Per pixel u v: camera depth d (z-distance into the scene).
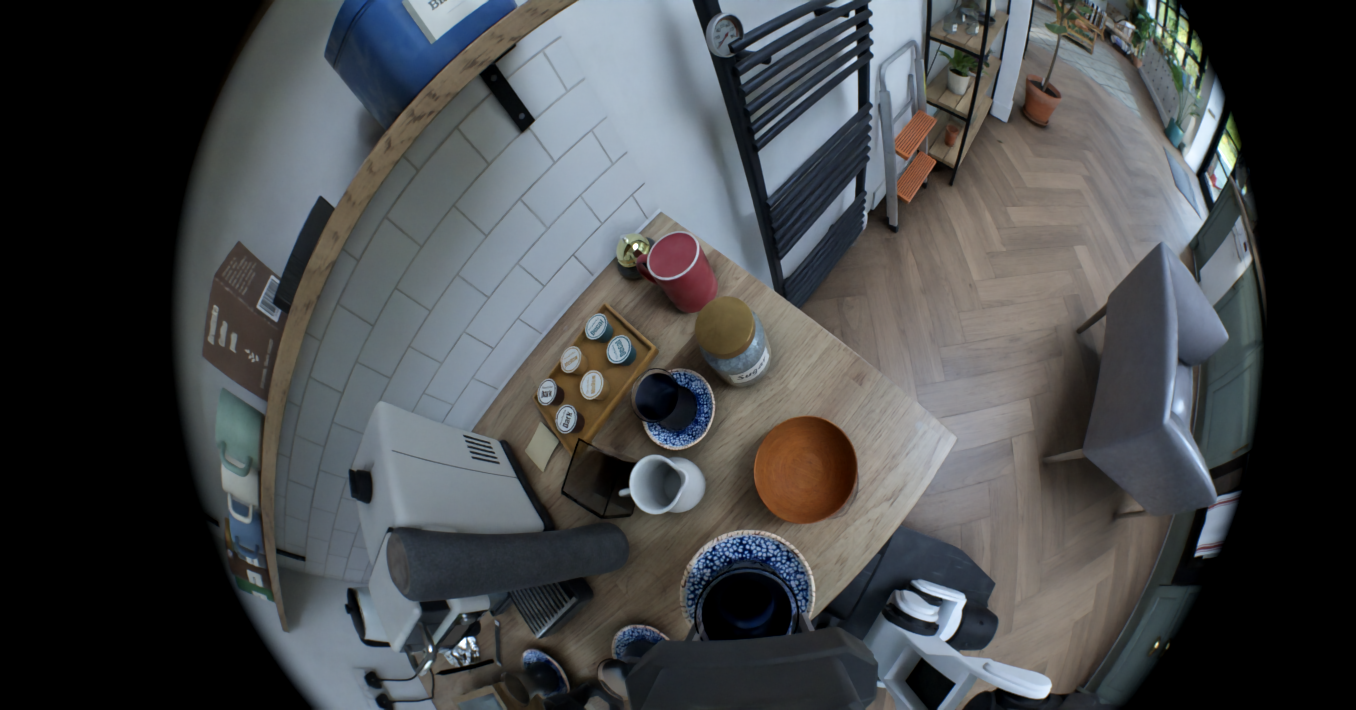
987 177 1.472
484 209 0.403
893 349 1.289
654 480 0.414
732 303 0.396
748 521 0.389
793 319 0.488
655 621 0.353
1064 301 1.080
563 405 0.526
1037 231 1.257
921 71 1.055
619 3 0.358
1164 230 0.821
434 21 0.128
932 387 1.177
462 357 0.489
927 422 0.375
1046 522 0.766
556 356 0.581
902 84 1.112
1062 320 1.055
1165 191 0.853
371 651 0.238
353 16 0.066
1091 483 0.722
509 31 0.164
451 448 0.372
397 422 0.300
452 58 0.159
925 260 1.399
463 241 0.401
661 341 0.532
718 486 0.418
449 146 0.314
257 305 0.099
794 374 0.454
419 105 0.147
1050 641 0.472
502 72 0.310
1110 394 0.569
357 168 0.227
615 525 0.423
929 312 1.301
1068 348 0.999
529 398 0.560
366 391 0.349
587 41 0.370
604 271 0.631
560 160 0.452
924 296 1.335
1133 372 0.468
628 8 0.372
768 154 0.806
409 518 0.216
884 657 0.390
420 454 0.303
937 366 1.203
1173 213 0.777
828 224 1.305
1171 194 0.806
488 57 0.166
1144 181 0.996
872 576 0.824
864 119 0.851
